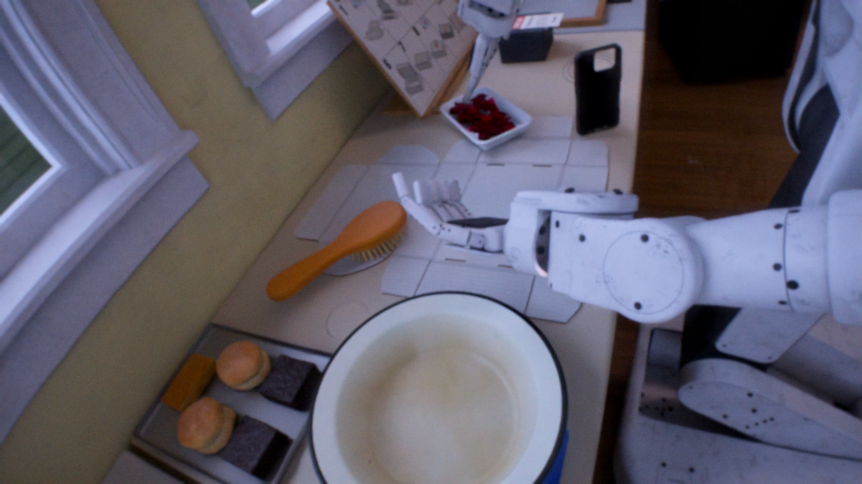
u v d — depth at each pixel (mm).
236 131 720
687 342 705
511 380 501
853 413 737
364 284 676
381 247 719
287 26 831
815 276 255
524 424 456
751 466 677
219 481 507
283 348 627
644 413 936
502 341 507
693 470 697
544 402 430
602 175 705
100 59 490
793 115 486
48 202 517
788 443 671
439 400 515
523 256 446
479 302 525
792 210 282
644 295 332
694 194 1601
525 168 764
